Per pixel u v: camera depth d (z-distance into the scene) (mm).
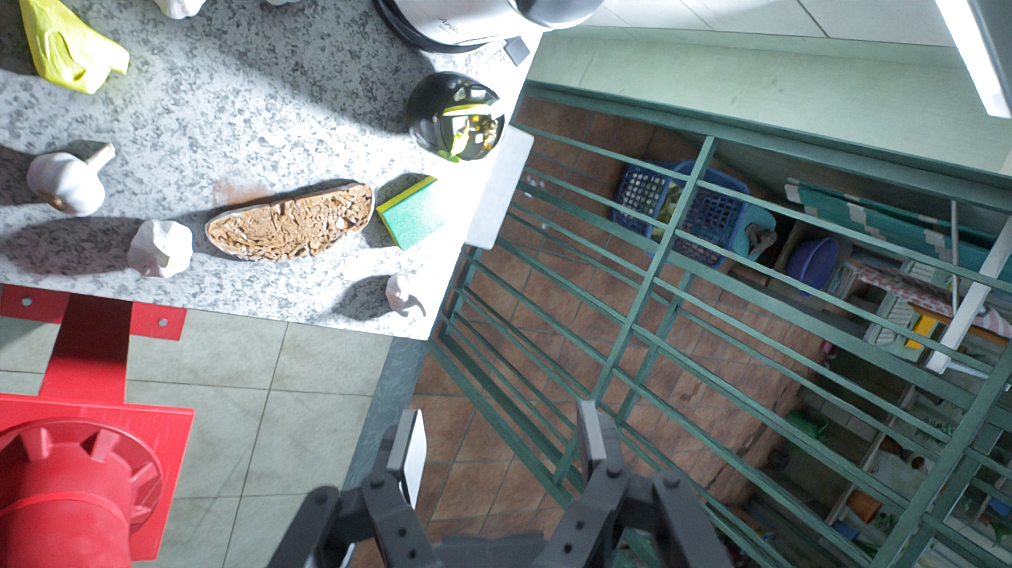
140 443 603
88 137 453
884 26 602
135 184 488
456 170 664
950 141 633
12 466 526
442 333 1774
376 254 652
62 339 759
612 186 1954
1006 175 581
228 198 537
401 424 210
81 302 873
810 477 3736
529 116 1654
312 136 558
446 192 669
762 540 878
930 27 560
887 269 1202
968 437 611
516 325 1975
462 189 679
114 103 454
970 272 639
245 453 1595
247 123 520
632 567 968
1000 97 258
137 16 438
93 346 778
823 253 2501
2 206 438
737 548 3765
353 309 665
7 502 488
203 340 1397
